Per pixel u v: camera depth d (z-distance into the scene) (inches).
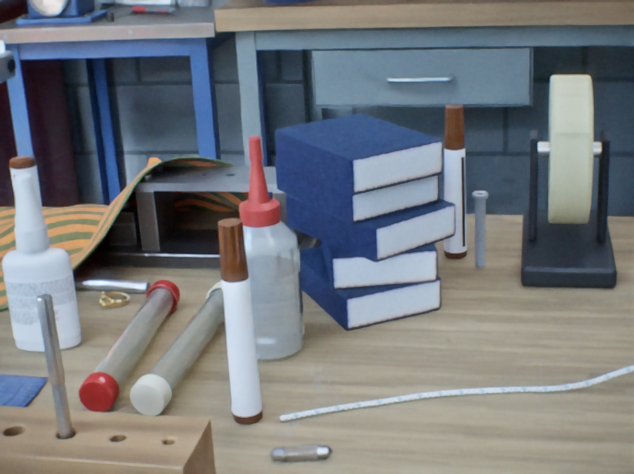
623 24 75.97
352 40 81.62
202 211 37.66
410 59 81.57
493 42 79.57
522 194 110.92
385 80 82.54
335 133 28.43
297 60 110.43
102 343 27.79
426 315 28.38
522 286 29.85
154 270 32.53
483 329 27.37
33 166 27.77
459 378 24.94
